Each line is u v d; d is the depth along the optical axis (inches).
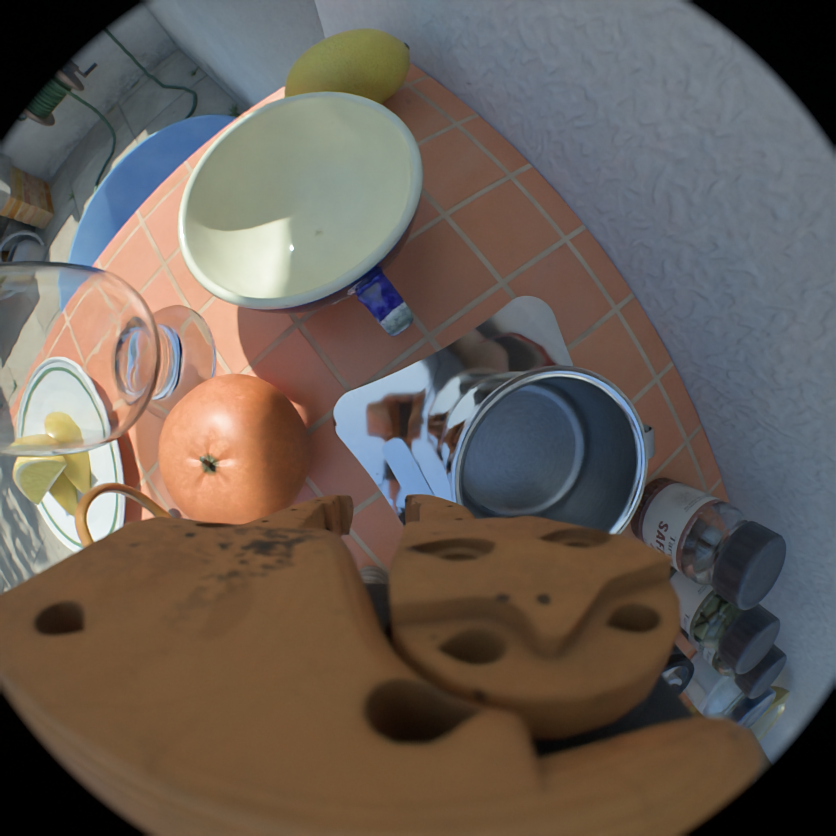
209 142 6.66
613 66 2.93
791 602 5.53
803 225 2.15
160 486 7.60
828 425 3.20
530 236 6.96
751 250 3.34
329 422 7.40
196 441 4.85
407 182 5.32
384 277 4.95
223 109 36.52
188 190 4.48
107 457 7.10
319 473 7.52
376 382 7.23
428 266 7.06
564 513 6.62
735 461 6.65
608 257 6.99
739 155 2.42
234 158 4.99
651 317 7.09
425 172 6.81
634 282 6.84
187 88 34.97
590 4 2.10
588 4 2.12
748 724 4.73
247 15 8.71
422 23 4.71
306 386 7.33
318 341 7.23
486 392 6.09
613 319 7.13
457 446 4.95
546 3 2.55
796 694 5.24
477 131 6.67
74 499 7.17
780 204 2.32
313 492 7.56
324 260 6.68
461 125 6.65
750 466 6.09
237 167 5.23
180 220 4.52
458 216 6.93
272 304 4.69
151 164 32.32
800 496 4.49
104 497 7.30
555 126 5.16
